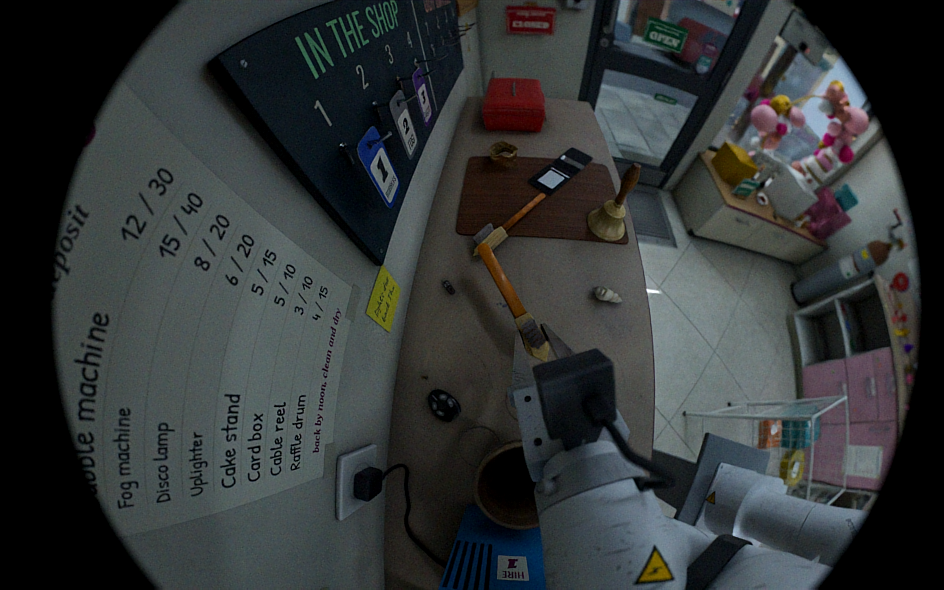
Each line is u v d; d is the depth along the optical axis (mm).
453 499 304
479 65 913
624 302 389
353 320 252
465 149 548
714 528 187
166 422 53
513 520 220
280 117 101
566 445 134
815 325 959
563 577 72
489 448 329
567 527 92
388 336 344
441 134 478
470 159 526
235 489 85
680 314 1254
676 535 80
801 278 1183
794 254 1117
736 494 183
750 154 938
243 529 78
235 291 107
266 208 123
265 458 119
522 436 167
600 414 101
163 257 56
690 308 1260
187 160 57
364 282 272
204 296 85
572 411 118
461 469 320
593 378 114
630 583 53
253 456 108
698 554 70
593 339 373
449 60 396
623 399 337
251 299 121
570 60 857
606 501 93
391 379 356
